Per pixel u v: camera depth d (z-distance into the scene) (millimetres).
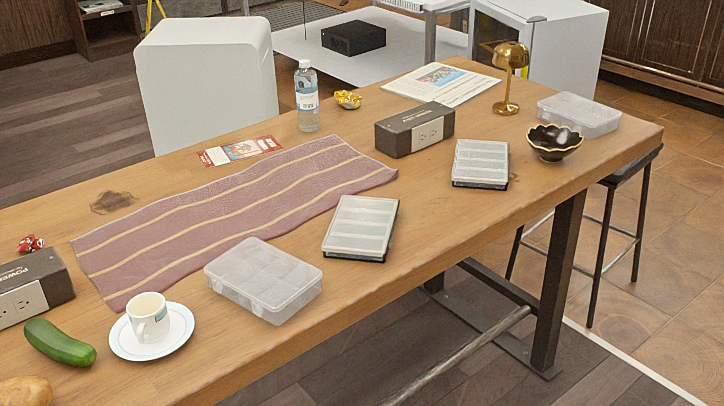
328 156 1677
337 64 4183
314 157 1674
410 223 1409
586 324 2399
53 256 1212
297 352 1154
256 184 1565
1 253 1356
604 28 2957
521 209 1455
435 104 1754
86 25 5177
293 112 1921
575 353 2298
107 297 1221
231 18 2906
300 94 1740
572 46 2940
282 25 5685
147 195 1539
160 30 2783
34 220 1460
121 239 1384
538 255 2787
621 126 1782
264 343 1111
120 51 5138
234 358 1083
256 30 2756
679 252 2778
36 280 1158
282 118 1888
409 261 1295
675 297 2535
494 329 2053
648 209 3066
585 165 1604
